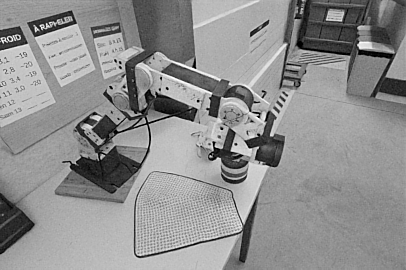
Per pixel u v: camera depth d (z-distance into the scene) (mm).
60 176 719
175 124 929
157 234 554
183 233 553
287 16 2520
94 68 734
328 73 3513
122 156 746
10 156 600
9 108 554
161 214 598
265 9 1741
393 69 2597
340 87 3126
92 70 729
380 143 2171
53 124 665
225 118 397
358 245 1408
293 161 2015
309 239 1451
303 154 2082
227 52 1326
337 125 2423
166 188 666
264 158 442
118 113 495
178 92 402
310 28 4151
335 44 4101
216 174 708
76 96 706
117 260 509
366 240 1431
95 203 634
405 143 2160
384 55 2529
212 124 438
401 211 1584
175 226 570
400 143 2162
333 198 1692
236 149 439
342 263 1328
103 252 524
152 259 510
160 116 980
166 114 991
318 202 1670
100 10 695
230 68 1437
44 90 616
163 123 937
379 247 1393
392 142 2177
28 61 562
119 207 622
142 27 849
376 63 2617
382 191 1726
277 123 2481
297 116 2580
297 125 2442
